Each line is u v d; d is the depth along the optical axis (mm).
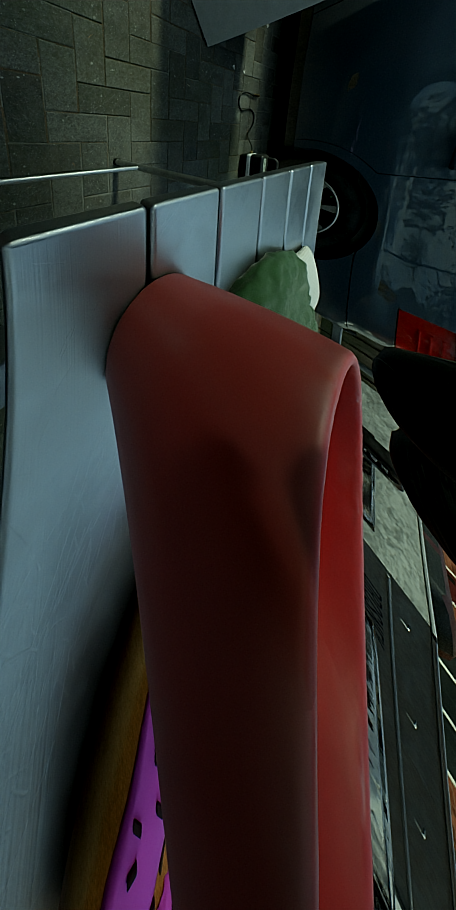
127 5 841
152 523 78
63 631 140
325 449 66
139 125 949
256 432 71
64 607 138
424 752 1831
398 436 51
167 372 94
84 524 138
